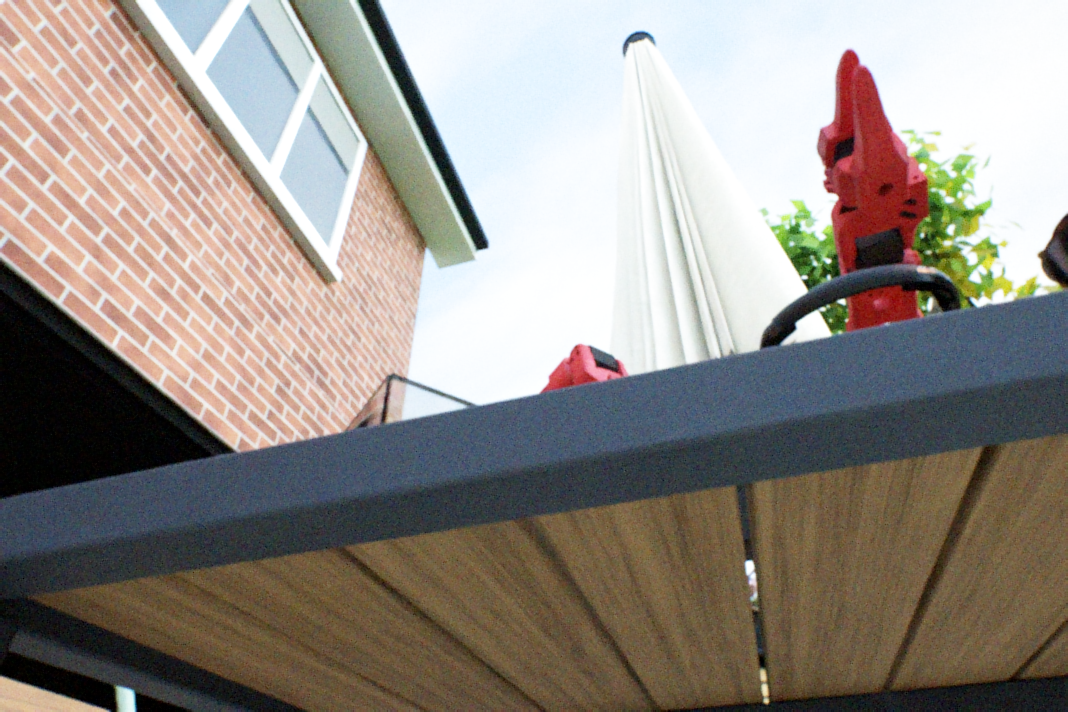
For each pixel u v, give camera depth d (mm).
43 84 2193
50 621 352
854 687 511
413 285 5060
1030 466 256
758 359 225
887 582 345
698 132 1437
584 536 296
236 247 3026
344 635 393
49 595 336
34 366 2884
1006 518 290
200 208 2837
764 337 285
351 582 331
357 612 364
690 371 230
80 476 3600
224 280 2897
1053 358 195
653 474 227
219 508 254
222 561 275
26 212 2042
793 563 323
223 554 270
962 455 248
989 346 203
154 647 403
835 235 516
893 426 207
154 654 410
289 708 521
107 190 2366
